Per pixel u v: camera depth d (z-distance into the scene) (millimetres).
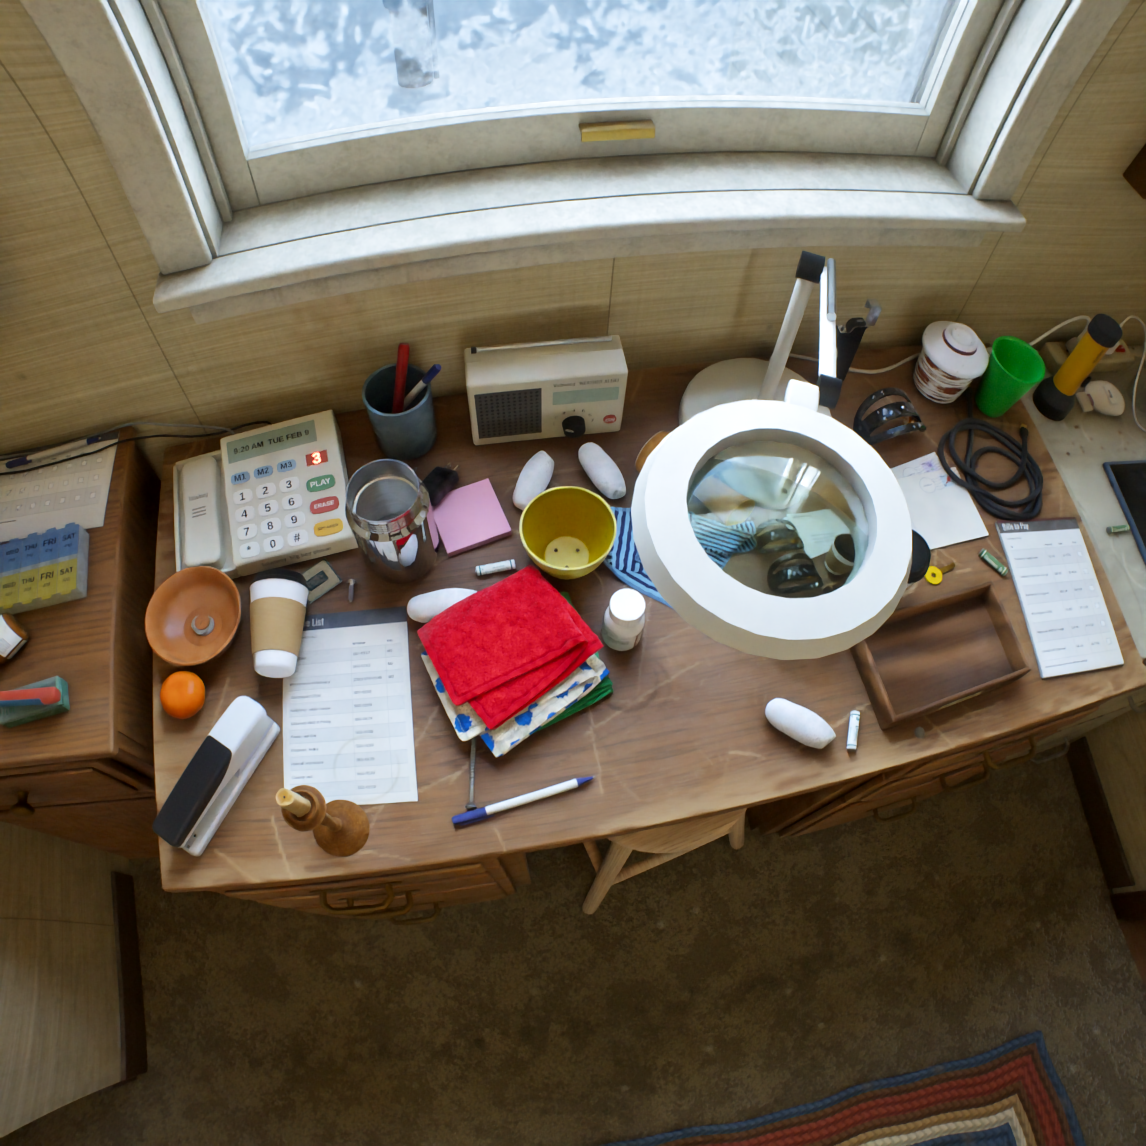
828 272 709
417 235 747
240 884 732
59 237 654
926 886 1435
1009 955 1362
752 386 994
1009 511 942
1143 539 963
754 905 1423
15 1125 923
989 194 819
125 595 861
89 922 1188
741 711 834
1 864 989
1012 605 898
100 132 562
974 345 942
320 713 817
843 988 1345
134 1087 1205
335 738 806
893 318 1039
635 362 1041
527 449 973
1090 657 862
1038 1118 1217
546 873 1445
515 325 937
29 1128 1173
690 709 834
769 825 1367
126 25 508
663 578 492
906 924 1400
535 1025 1312
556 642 806
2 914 965
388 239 744
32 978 996
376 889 895
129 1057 1173
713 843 1478
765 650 478
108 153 582
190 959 1324
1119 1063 1266
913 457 990
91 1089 1070
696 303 957
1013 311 1055
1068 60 663
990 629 877
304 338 878
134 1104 1193
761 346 1054
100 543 832
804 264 742
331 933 1372
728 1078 1268
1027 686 851
